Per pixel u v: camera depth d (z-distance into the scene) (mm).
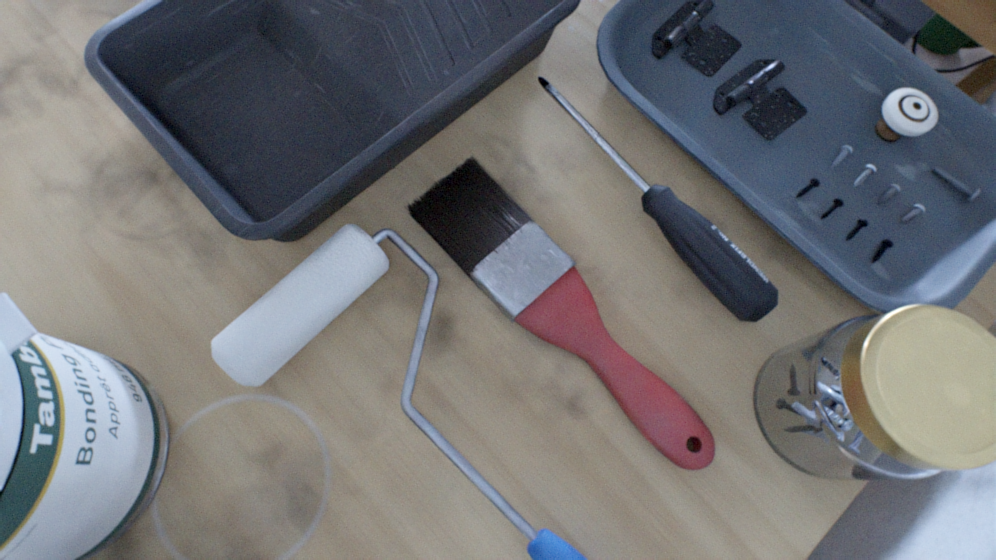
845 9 403
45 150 369
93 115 378
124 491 280
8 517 214
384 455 322
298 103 384
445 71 366
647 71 404
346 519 311
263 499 312
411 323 345
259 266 352
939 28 1300
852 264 366
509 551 310
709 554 314
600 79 404
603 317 352
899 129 373
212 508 310
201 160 361
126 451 277
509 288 338
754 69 405
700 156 362
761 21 422
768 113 396
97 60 331
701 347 349
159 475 309
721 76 406
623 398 325
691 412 323
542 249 346
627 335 349
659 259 365
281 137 376
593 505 319
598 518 317
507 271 341
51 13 400
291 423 325
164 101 379
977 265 348
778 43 417
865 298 338
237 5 379
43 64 388
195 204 362
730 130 392
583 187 378
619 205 375
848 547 354
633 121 395
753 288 334
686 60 407
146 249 352
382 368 337
